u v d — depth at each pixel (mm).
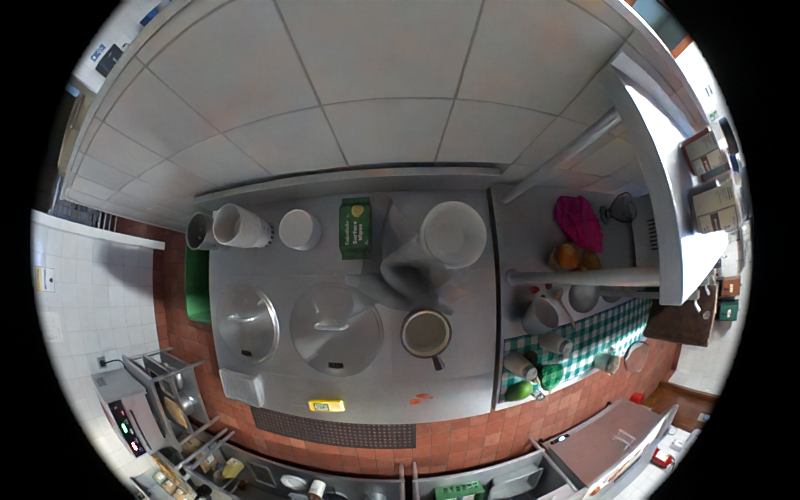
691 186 83
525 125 309
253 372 503
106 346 511
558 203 547
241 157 367
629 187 488
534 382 452
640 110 97
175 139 238
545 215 547
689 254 73
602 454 512
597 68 135
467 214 479
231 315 519
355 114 301
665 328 335
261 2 90
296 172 478
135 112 126
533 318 430
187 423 836
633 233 512
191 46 98
